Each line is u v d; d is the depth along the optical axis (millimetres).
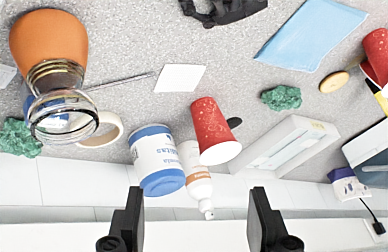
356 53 838
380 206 1756
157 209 920
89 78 656
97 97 702
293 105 856
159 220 906
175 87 740
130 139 825
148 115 796
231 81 785
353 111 1071
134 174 932
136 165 801
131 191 216
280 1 642
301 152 1131
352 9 709
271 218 198
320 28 721
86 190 824
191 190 881
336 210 1474
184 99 787
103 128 786
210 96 806
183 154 912
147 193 799
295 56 761
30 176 760
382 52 761
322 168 1381
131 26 591
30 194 741
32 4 511
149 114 794
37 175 770
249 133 994
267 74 802
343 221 1364
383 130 1158
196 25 629
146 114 791
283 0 642
